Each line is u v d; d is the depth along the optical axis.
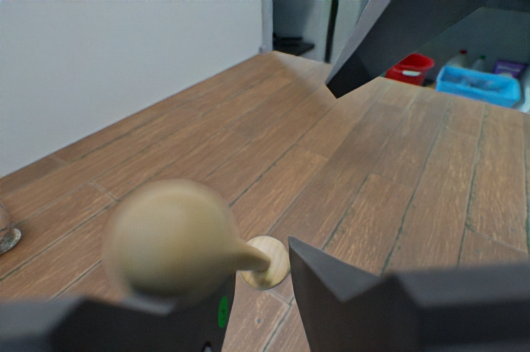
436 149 0.422
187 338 0.057
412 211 0.330
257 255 0.067
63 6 0.353
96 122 0.447
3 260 0.278
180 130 0.456
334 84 0.100
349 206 0.335
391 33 0.095
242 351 0.220
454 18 0.104
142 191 0.351
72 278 0.264
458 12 0.103
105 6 0.392
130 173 0.376
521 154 0.415
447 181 0.369
